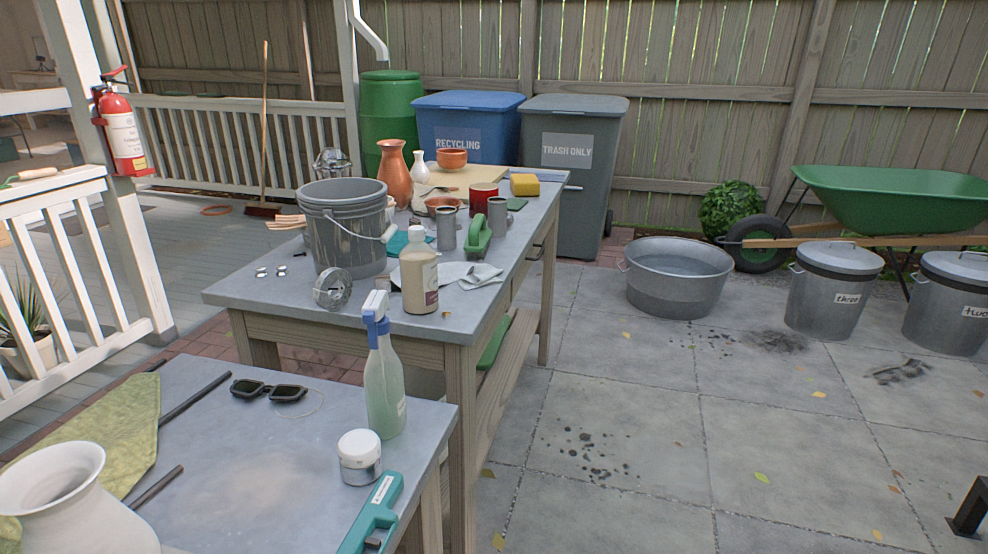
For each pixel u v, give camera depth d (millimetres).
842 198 2777
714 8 3334
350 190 1238
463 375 1050
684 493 1722
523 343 2098
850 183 3169
